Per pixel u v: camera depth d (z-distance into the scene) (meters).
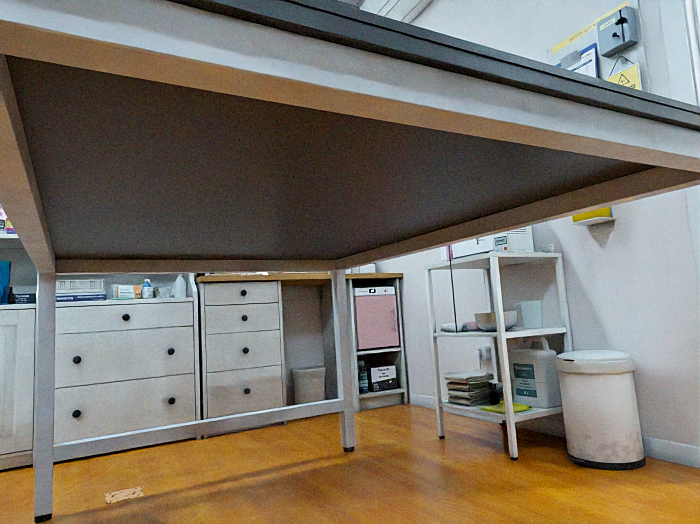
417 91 0.514
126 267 1.789
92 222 1.165
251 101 0.584
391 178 0.951
